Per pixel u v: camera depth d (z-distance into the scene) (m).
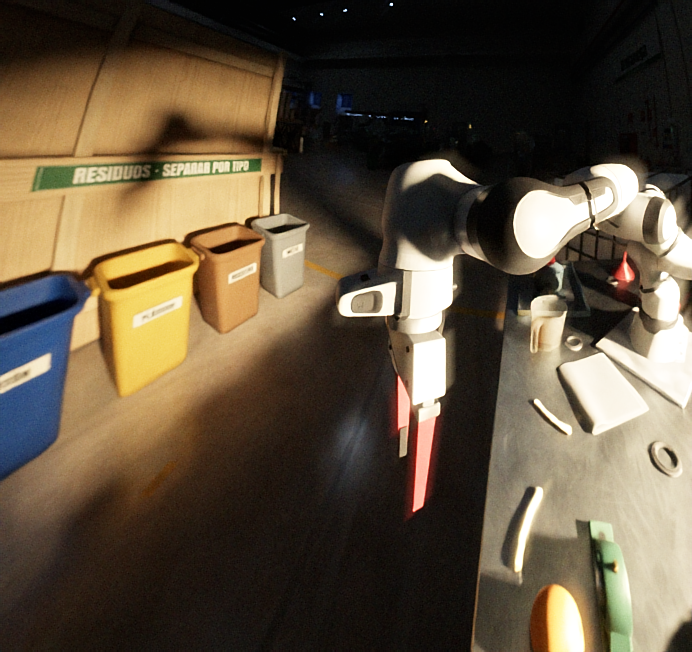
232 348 0.668
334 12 15.628
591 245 1.569
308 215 2.803
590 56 9.872
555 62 15.337
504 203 0.200
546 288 0.764
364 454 0.420
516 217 0.189
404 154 12.210
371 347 0.968
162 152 0.899
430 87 16.120
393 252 0.202
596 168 0.393
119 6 0.683
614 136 7.538
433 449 0.476
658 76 4.800
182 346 0.519
